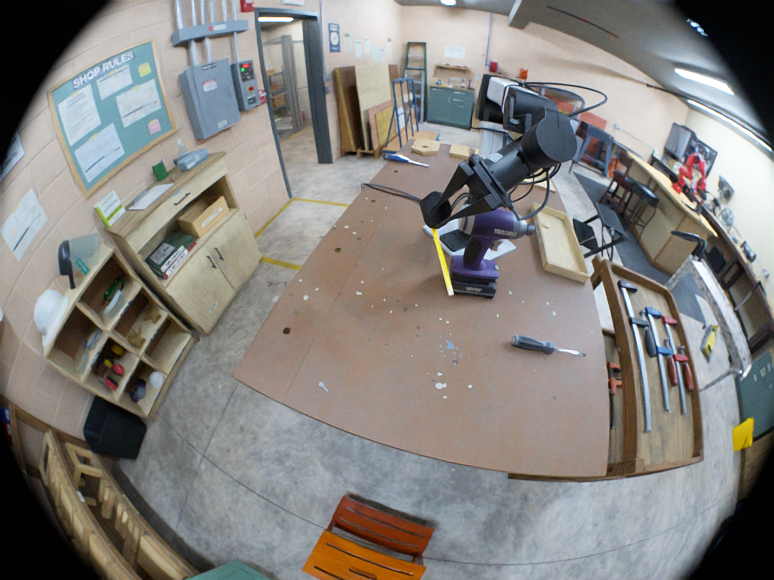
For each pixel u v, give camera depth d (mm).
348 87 2434
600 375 449
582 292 605
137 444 855
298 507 877
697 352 1233
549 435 383
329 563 486
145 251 1060
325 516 862
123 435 754
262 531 761
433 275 632
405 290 602
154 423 1009
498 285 615
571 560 565
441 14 2663
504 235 444
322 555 505
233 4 626
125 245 742
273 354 493
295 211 2306
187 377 1245
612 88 2457
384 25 2568
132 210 767
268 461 1011
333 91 2379
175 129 938
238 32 864
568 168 3547
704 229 1218
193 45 641
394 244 702
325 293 594
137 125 670
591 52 2096
